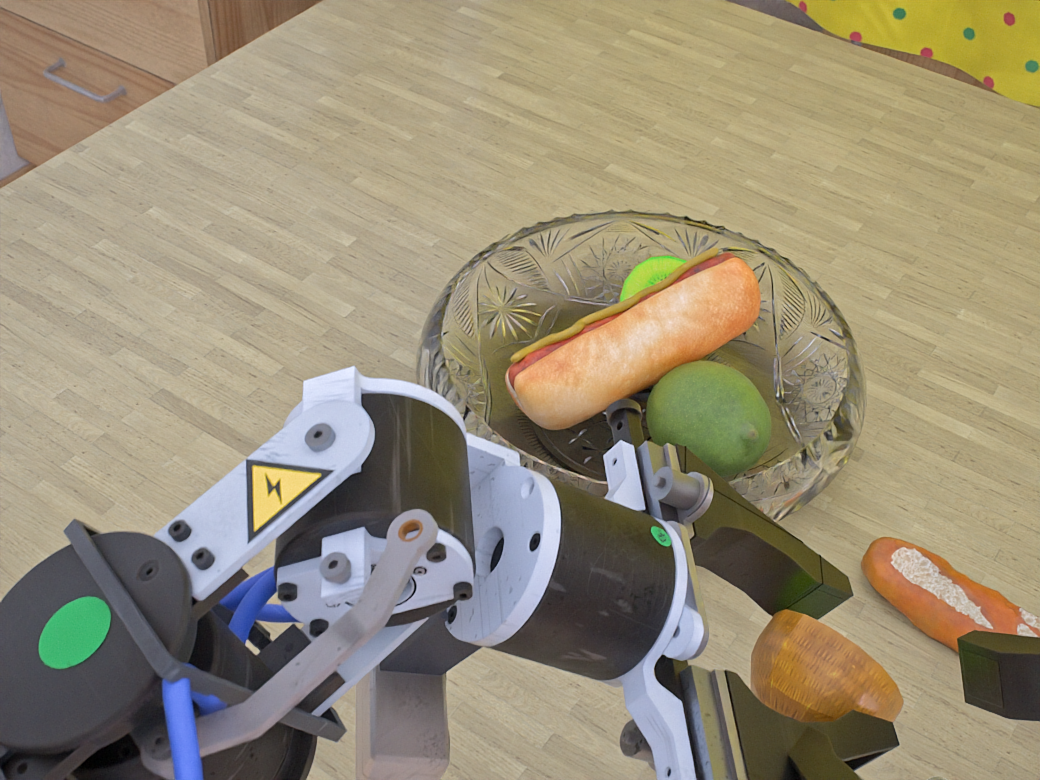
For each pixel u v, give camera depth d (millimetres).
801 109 1008
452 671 633
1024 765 605
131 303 821
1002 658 441
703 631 393
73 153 937
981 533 706
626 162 948
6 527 689
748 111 1003
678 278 727
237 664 351
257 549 338
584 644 388
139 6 1749
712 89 1025
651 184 930
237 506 348
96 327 804
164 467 723
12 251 855
